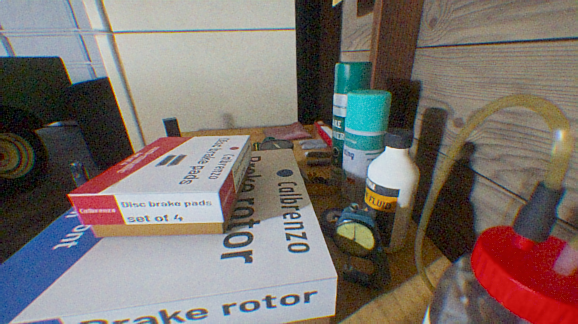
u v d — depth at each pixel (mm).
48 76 2487
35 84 2343
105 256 228
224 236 249
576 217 254
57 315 176
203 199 228
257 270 209
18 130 2190
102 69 4145
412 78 528
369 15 722
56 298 189
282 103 966
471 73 373
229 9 814
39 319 174
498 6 323
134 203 229
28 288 198
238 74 903
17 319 174
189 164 281
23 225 1773
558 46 260
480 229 377
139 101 905
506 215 332
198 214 235
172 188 230
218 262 218
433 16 449
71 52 3992
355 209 244
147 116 931
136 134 955
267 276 203
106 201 228
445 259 314
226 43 855
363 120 336
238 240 243
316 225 262
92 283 201
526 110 297
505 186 331
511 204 324
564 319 91
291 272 206
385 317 247
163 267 214
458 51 396
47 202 2055
